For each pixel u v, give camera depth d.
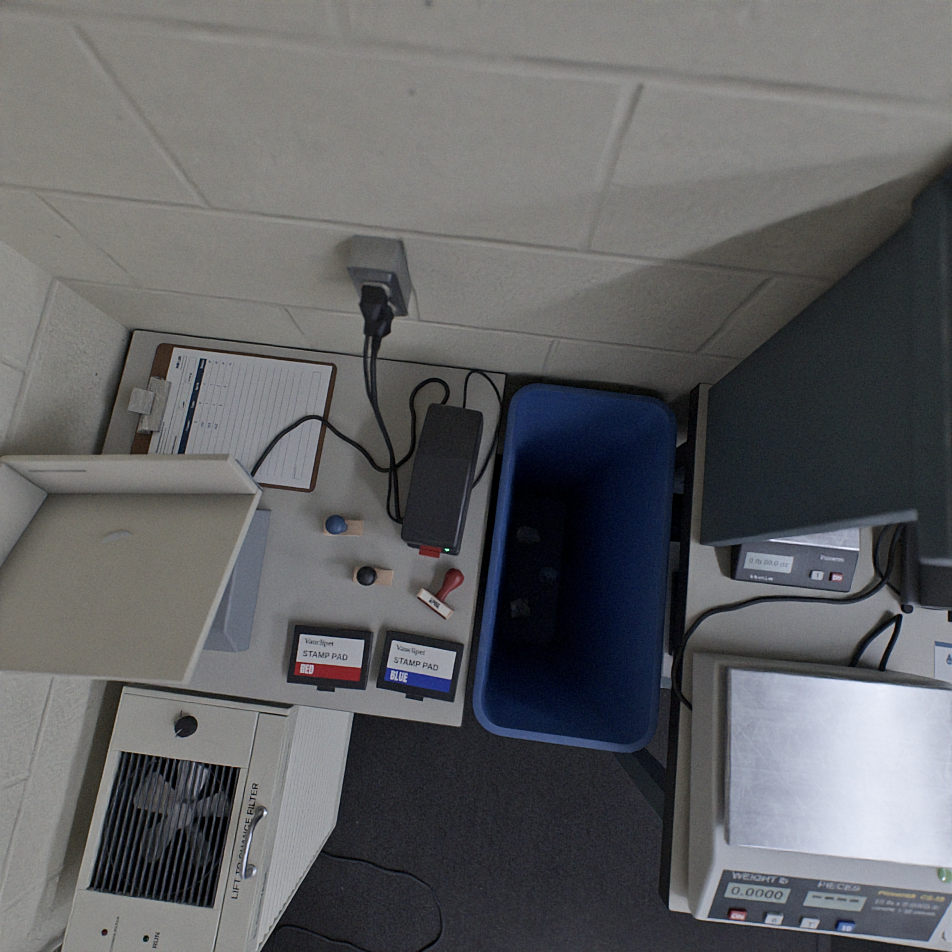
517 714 0.867
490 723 0.798
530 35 0.350
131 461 0.669
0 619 0.647
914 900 0.653
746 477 0.679
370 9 0.346
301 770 1.065
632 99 0.385
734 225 0.498
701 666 0.730
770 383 0.647
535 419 1.020
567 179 0.469
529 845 1.458
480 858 1.452
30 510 0.730
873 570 0.797
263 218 0.579
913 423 0.414
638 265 0.576
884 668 0.742
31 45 0.404
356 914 1.429
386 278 0.585
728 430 0.750
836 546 0.753
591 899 1.434
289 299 0.756
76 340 0.838
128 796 0.963
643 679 0.843
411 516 0.761
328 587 0.853
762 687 0.663
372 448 0.893
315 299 0.746
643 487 0.965
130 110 0.454
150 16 0.370
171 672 0.582
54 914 0.950
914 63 0.336
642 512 0.952
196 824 0.954
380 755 1.498
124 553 0.681
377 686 0.810
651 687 0.807
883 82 0.350
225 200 0.557
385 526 0.870
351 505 0.876
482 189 0.494
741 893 0.663
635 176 0.455
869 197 0.445
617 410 0.930
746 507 0.669
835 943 1.407
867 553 0.801
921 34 0.320
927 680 0.689
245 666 0.832
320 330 0.846
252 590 0.815
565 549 1.564
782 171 0.431
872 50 0.332
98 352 0.886
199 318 0.860
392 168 0.482
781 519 0.585
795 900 0.663
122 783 0.925
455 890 1.439
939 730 0.654
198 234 0.625
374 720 1.515
